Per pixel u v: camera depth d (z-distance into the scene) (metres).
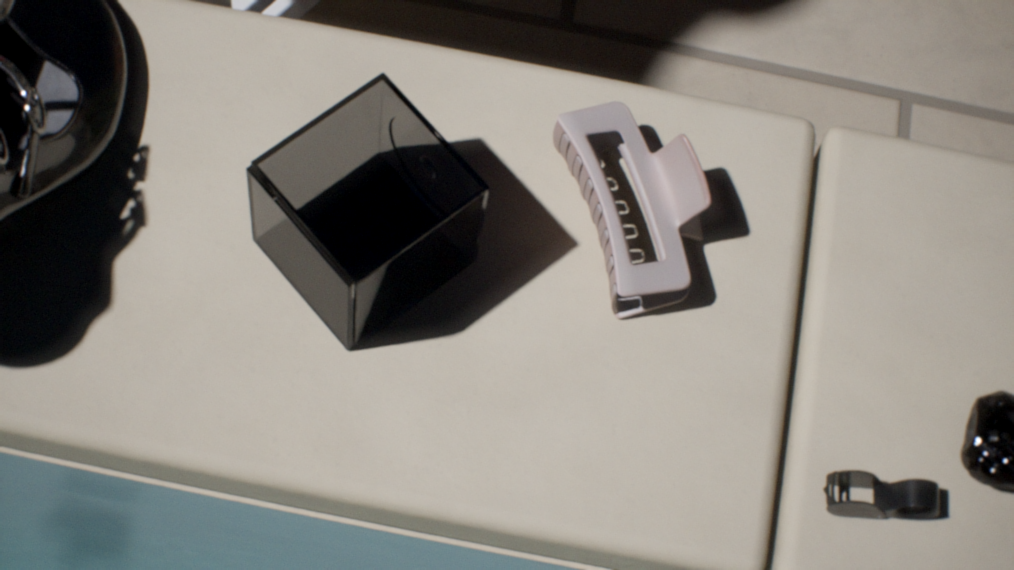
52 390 0.829
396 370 0.844
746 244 0.882
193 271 0.858
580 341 0.856
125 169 0.877
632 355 0.854
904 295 0.876
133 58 0.903
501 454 0.830
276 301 0.854
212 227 0.867
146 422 0.825
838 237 0.887
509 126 0.900
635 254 0.876
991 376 0.862
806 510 0.828
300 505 0.842
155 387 0.833
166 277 0.855
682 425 0.842
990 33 1.568
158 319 0.846
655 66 1.529
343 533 0.871
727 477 0.833
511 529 0.820
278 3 1.371
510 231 0.877
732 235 0.884
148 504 0.891
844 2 1.570
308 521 0.864
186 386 0.834
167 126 0.888
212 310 0.850
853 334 0.866
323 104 0.899
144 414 0.827
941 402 0.854
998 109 1.537
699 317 0.865
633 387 0.848
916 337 0.868
